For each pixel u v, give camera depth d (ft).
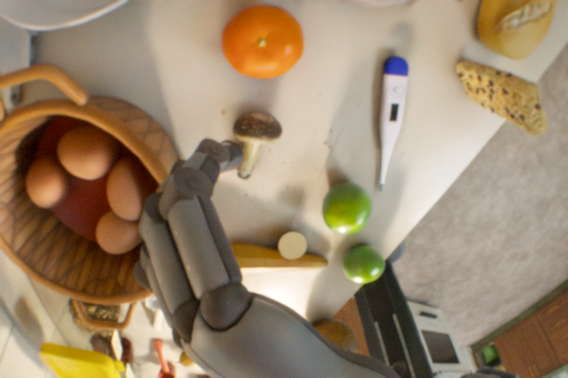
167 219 0.286
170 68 0.406
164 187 0.327
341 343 1.240
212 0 0.290
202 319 0.286
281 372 0.289
